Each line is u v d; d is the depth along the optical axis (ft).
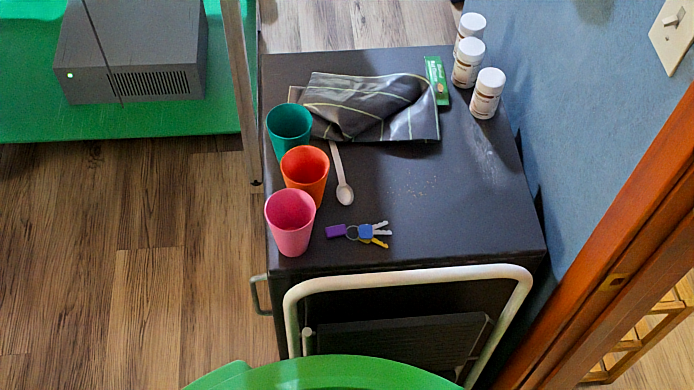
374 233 3.540
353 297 3.804
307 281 3.292
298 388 3.050
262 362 6.029
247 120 6.235
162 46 6.405
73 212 6.849
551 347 3.884
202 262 6.571
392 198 3.702
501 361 4.887
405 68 4.253
